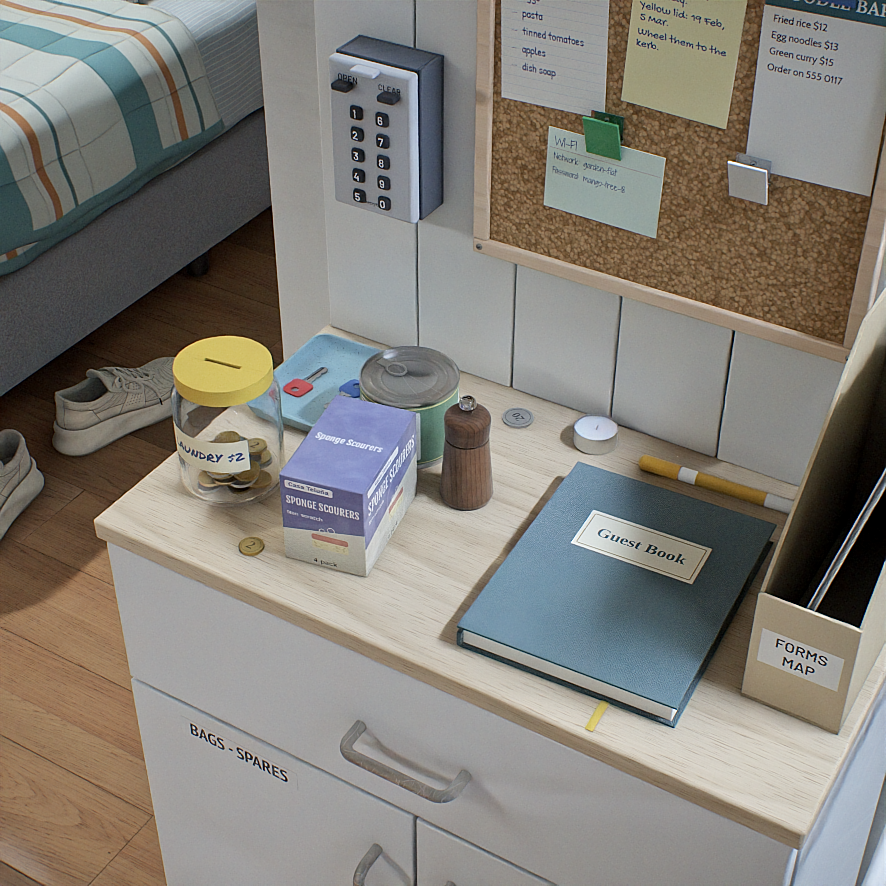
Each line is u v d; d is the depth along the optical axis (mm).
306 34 1380
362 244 1375
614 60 1129
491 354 1364
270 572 1179
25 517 2550
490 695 1079
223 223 3048
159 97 2668
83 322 2766
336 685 1180
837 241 1112
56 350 2725
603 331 1282
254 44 2917
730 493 1246
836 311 1144
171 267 2944
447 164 1275
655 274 1213
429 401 1240
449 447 1209
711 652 1108
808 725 1056
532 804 1128
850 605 1147
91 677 2260
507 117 1207
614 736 1047
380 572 1179
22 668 2274
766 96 1079
